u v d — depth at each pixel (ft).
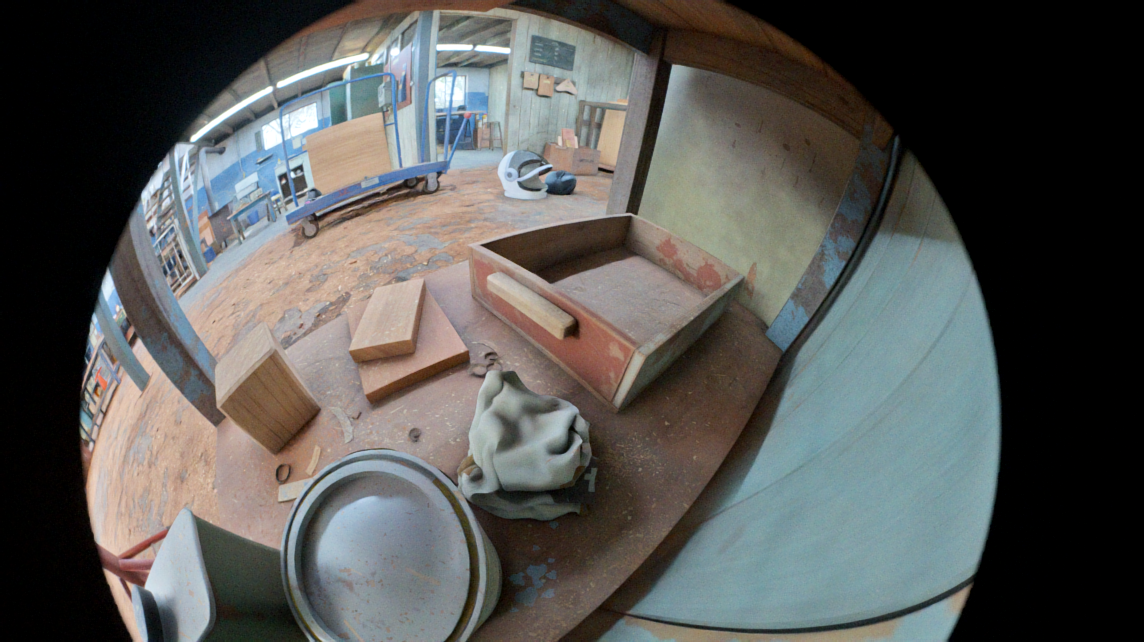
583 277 1.444
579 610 0.656
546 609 0.653
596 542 0.761
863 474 0.227
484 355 1.102
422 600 0.321
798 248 1.152
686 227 1.798
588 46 3.424
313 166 2.917
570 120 6.731
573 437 0.760
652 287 1.478
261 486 0.709
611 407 0.995
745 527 0.524
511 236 1.140
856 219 0.504
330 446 0.834
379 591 0.315
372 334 0.956
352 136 2.991
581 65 4.341
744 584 0.350
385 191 4.909
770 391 1.411
